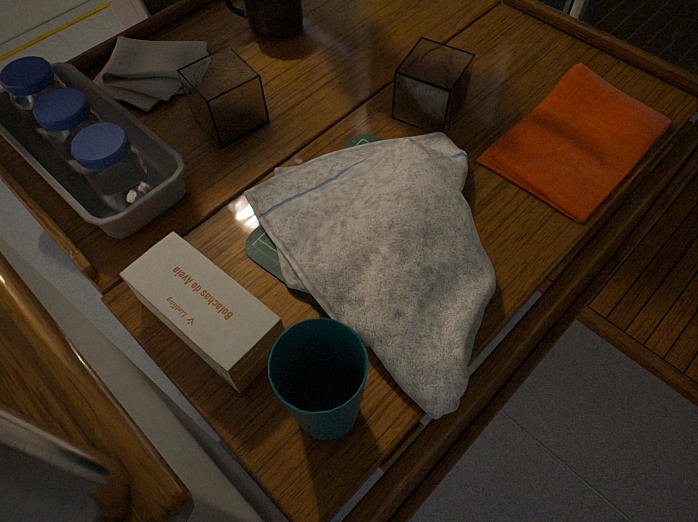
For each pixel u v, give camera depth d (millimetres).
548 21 806
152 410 387
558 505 1127
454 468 1171
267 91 745
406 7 842
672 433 1201
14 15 1976
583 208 618
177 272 521
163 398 607
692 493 1134
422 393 490
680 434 1199
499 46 786
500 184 647
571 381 1269
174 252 533
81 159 555
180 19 840
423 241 537
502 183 648
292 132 701
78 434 163
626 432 1204
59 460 119
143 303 562
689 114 704
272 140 694
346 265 552
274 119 715
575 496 1136
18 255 403
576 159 657
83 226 627
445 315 518
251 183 658
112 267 595
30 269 401
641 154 658
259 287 578
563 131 682
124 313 565
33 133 709
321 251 577
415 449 510
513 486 1149
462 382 487
